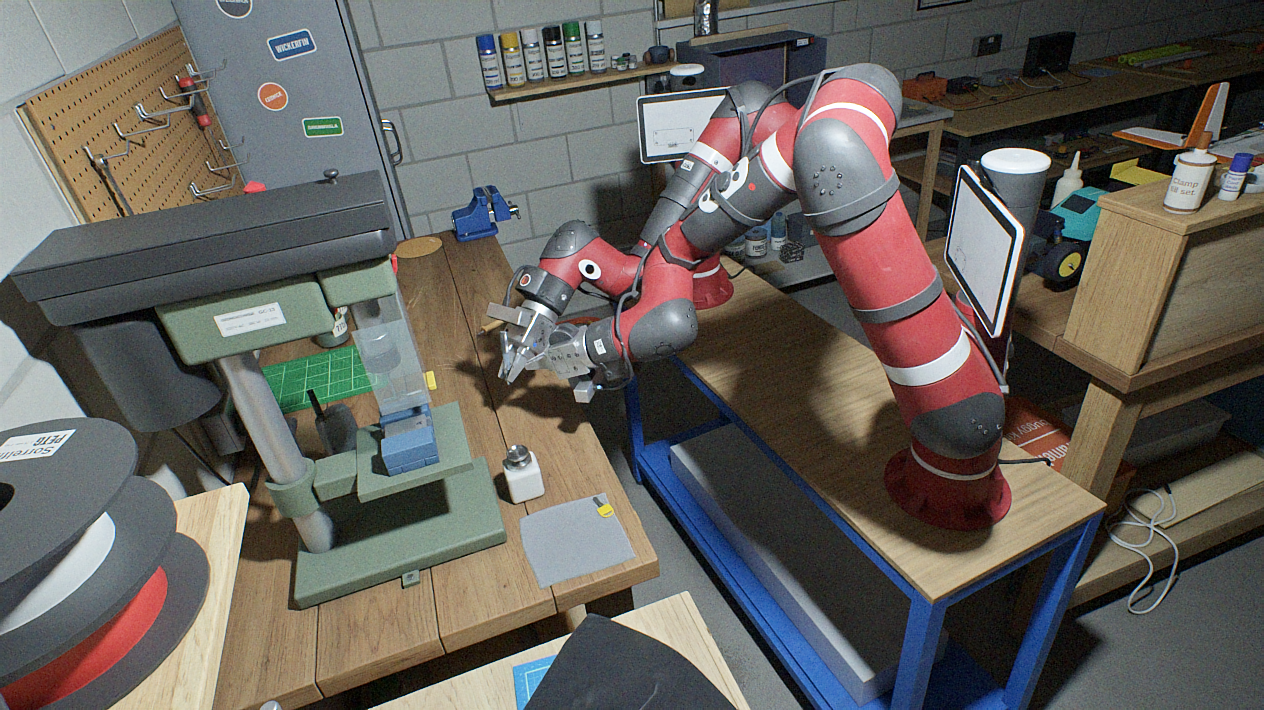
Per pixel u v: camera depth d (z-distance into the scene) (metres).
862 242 0.763
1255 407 2.136
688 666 0.914
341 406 1.129
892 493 1.224
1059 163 3.398
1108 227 1.226
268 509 1.176
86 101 1.026
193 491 1.083
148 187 1.173
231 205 0.812
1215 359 1.327
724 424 2.409
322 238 0.778
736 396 1.520
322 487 0.976
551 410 1.337
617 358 1.103
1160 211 1.149
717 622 1.919
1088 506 1.171
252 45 1.811
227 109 1.861
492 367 1.488
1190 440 2.003
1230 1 3.972
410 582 1.005
